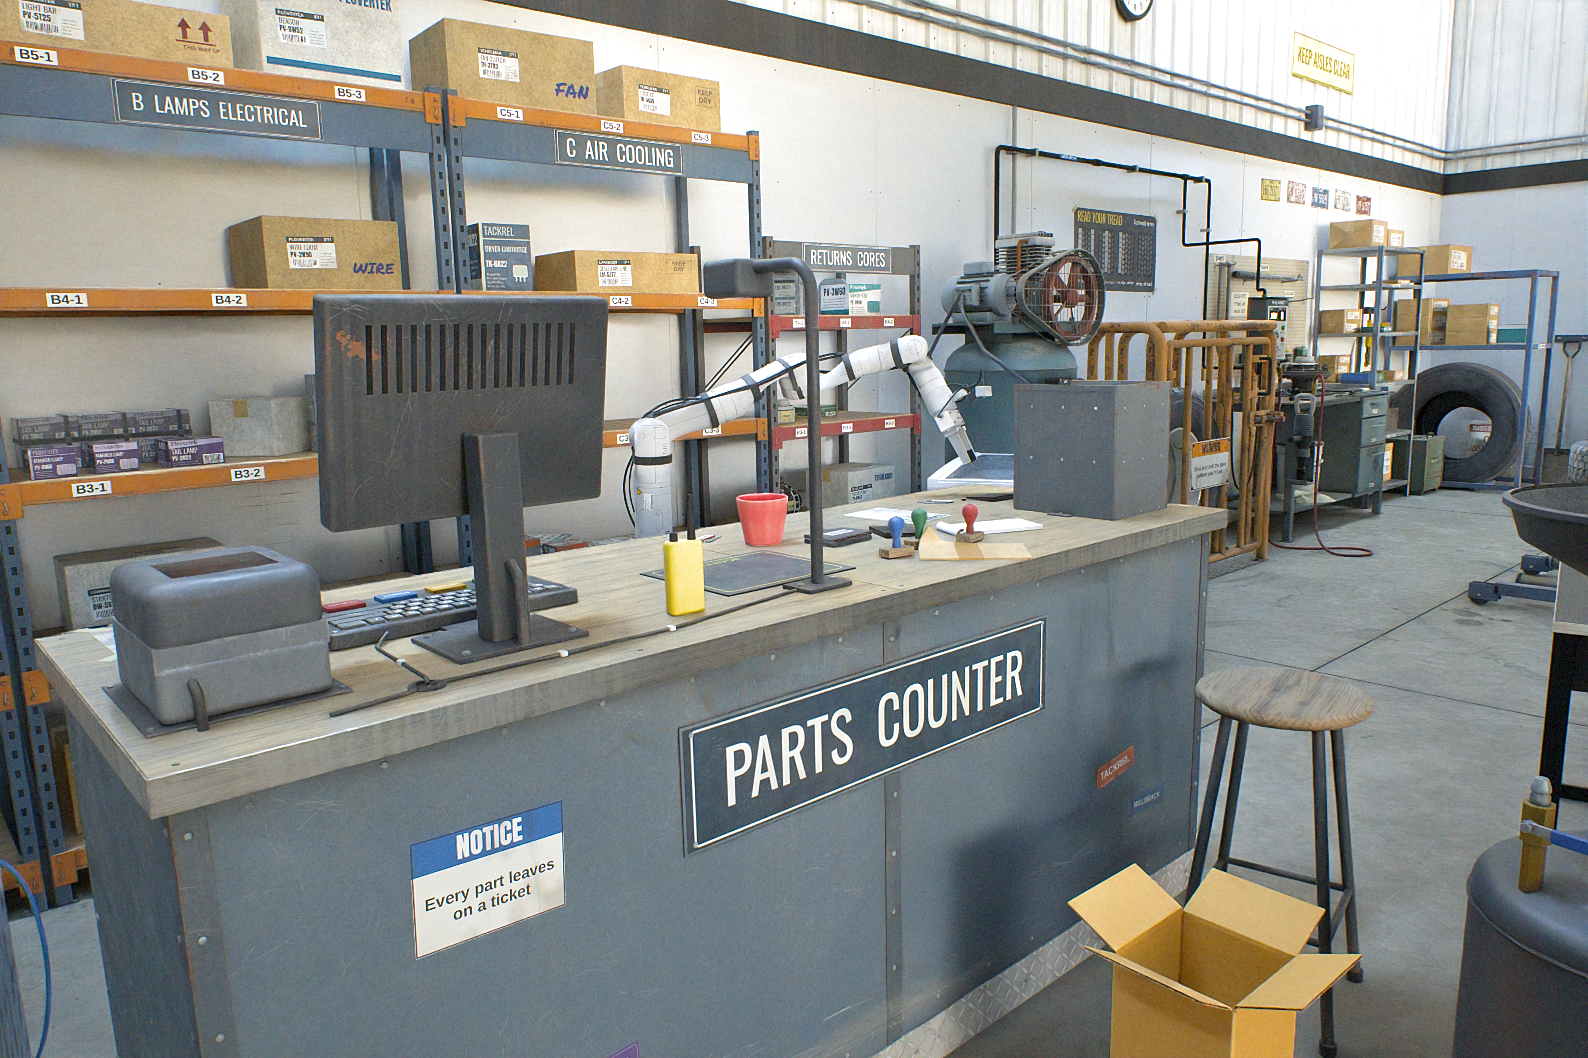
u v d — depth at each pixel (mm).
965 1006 2109
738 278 1836
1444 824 2989
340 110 2971
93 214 3040
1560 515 1343
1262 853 2857
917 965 1997
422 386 1457
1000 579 1977
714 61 4392
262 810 1186
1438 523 7539
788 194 4729
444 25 3209
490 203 3825
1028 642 2111
